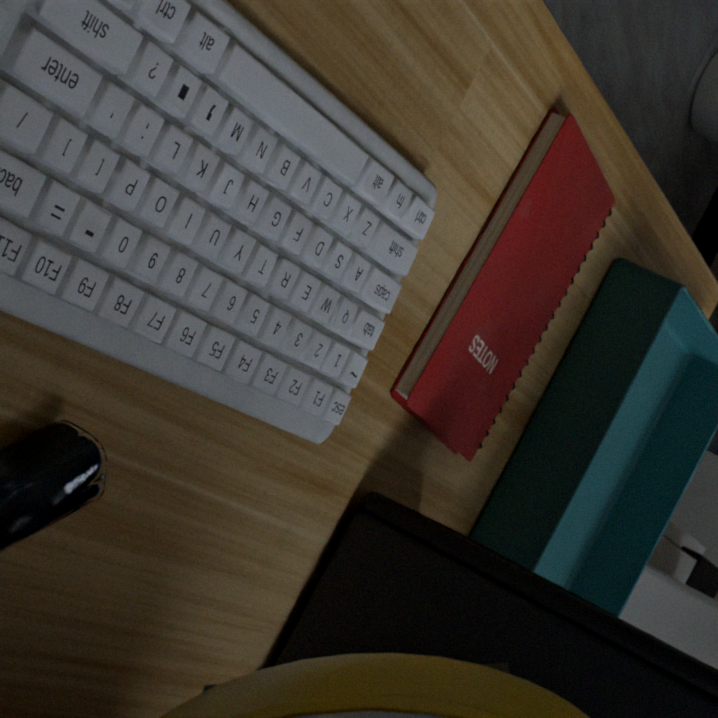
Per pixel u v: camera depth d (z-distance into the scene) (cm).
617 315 108.9
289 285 72.3
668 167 334.2
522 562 107.2
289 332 74.0
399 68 77.1
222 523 81.2
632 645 84.5
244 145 65.8
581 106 95.8
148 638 79.9
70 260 59.3
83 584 73.1
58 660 73.9
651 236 114.5
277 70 66.5
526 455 108.8
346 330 78.3
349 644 89.8
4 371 62.4
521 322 98.4
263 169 67.2
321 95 70.0
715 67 326.9
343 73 73.3
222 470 79.1
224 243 67.3
